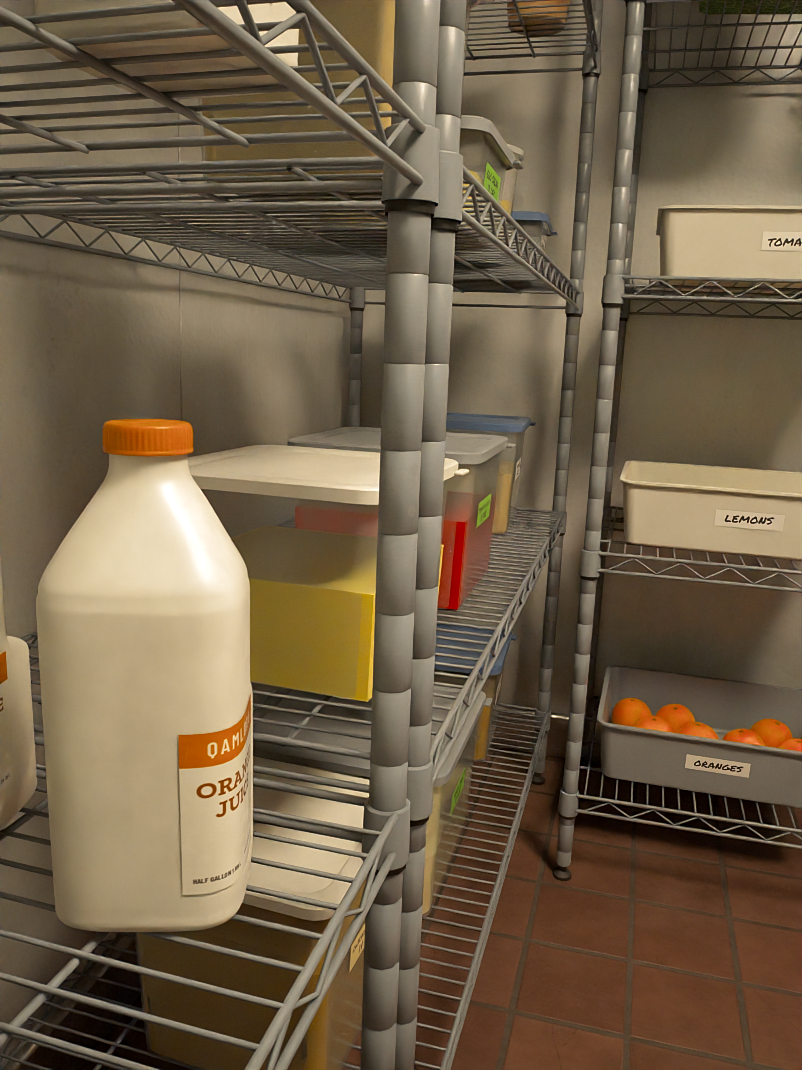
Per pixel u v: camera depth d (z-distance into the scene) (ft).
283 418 4.802
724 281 4.107
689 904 4.497
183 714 1.289
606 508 5.582
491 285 4.867
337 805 2.924
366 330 5.952
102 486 1.325
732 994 3.847
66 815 1.317
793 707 5.250
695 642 5.752
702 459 5.513
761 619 5.605
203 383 3.890
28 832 2.978
